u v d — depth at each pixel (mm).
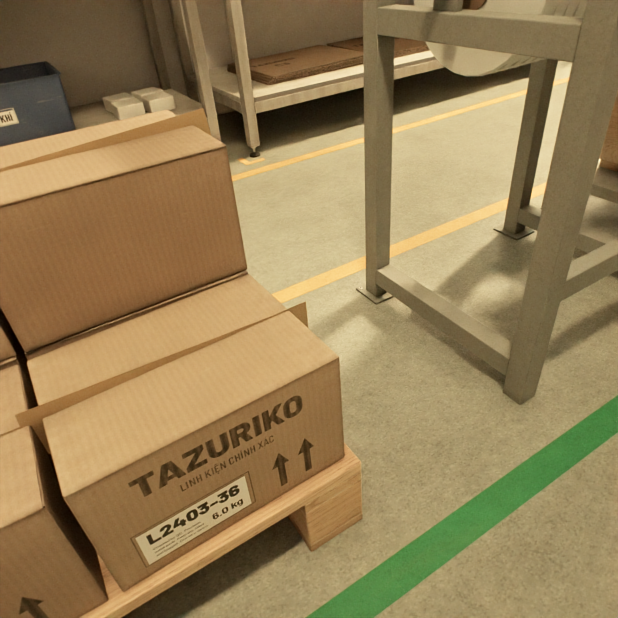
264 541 720
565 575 653
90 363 579
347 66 2173
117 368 568
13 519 424
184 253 649
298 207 1601
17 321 577
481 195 1570
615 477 760
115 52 2172
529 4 674
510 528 709
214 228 656
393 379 960
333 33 2663
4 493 445
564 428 839
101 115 2000
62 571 481
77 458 470
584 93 590
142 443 478
